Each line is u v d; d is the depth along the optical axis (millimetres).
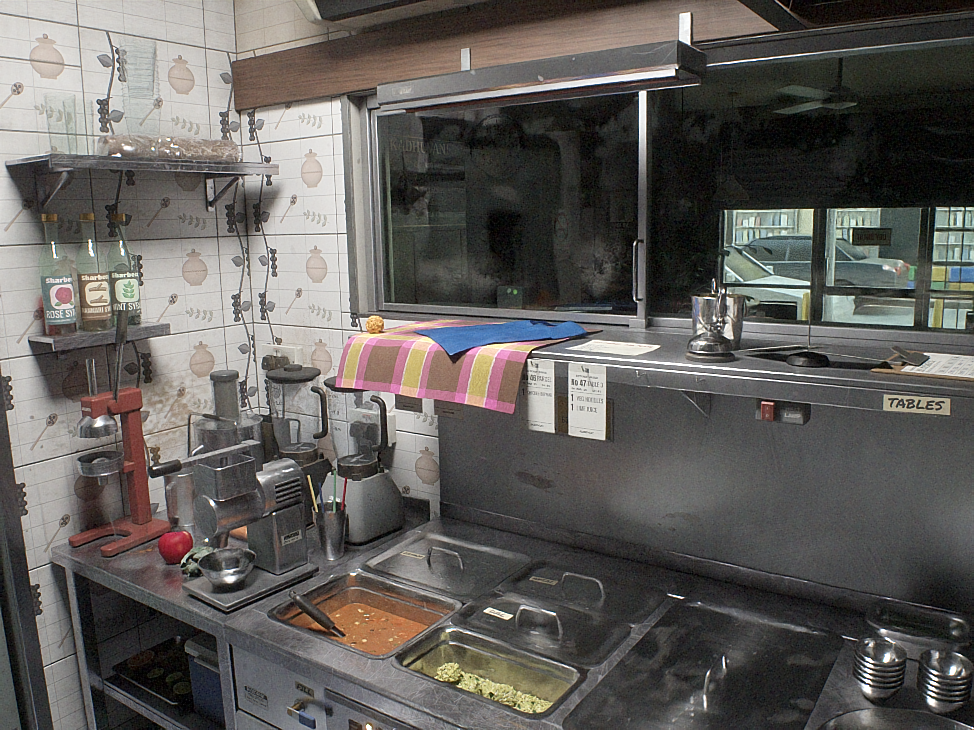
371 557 1856
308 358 2383
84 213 1934
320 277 2301
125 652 2216
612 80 1442
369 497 2002
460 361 1563
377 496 2022
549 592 1671
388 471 2075
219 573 1665
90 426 1918
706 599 1622
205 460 1645
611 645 1445
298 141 2267
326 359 2340
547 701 1393
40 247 1934
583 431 1464
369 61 2048
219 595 1677
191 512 2132
